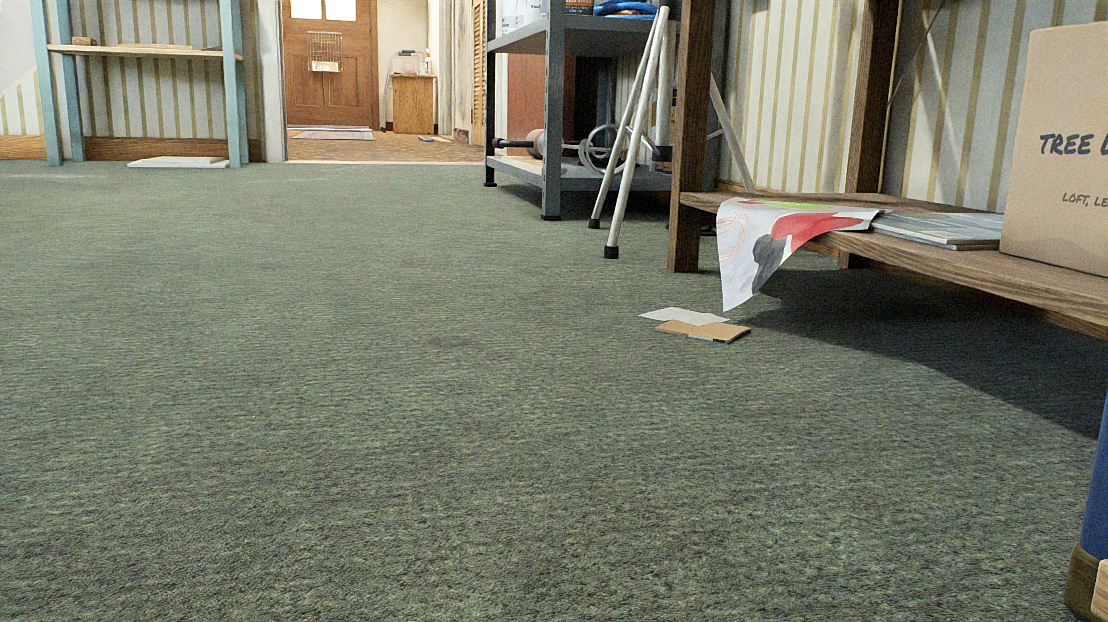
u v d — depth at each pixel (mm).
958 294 1224
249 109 3569
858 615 426
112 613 411
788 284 1270
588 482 571
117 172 2925
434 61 8321
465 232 1718
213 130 3555
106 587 433
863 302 1158
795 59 1675
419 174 3193
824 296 1191
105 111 3441
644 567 466
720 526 515
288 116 8746
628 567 466
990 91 1172
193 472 570
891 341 957
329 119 8849
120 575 444
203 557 464
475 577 452
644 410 713
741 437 659
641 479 578
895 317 1075
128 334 903
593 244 1606
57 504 520
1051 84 710
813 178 1623
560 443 637
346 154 4391
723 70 1994
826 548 492
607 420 688
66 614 410
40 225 1660
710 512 533
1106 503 405
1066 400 768
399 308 1052
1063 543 505
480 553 476
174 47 3163
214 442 622
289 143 5470
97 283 1149
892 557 484
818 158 1604
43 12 2992
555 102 1882
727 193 1309
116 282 1159
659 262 1429
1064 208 698
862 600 440
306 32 8603
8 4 3276
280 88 3580
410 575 452
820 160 1597
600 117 2829
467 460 602
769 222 1022
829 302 1153
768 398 752
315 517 513
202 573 448
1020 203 747
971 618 426
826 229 913
